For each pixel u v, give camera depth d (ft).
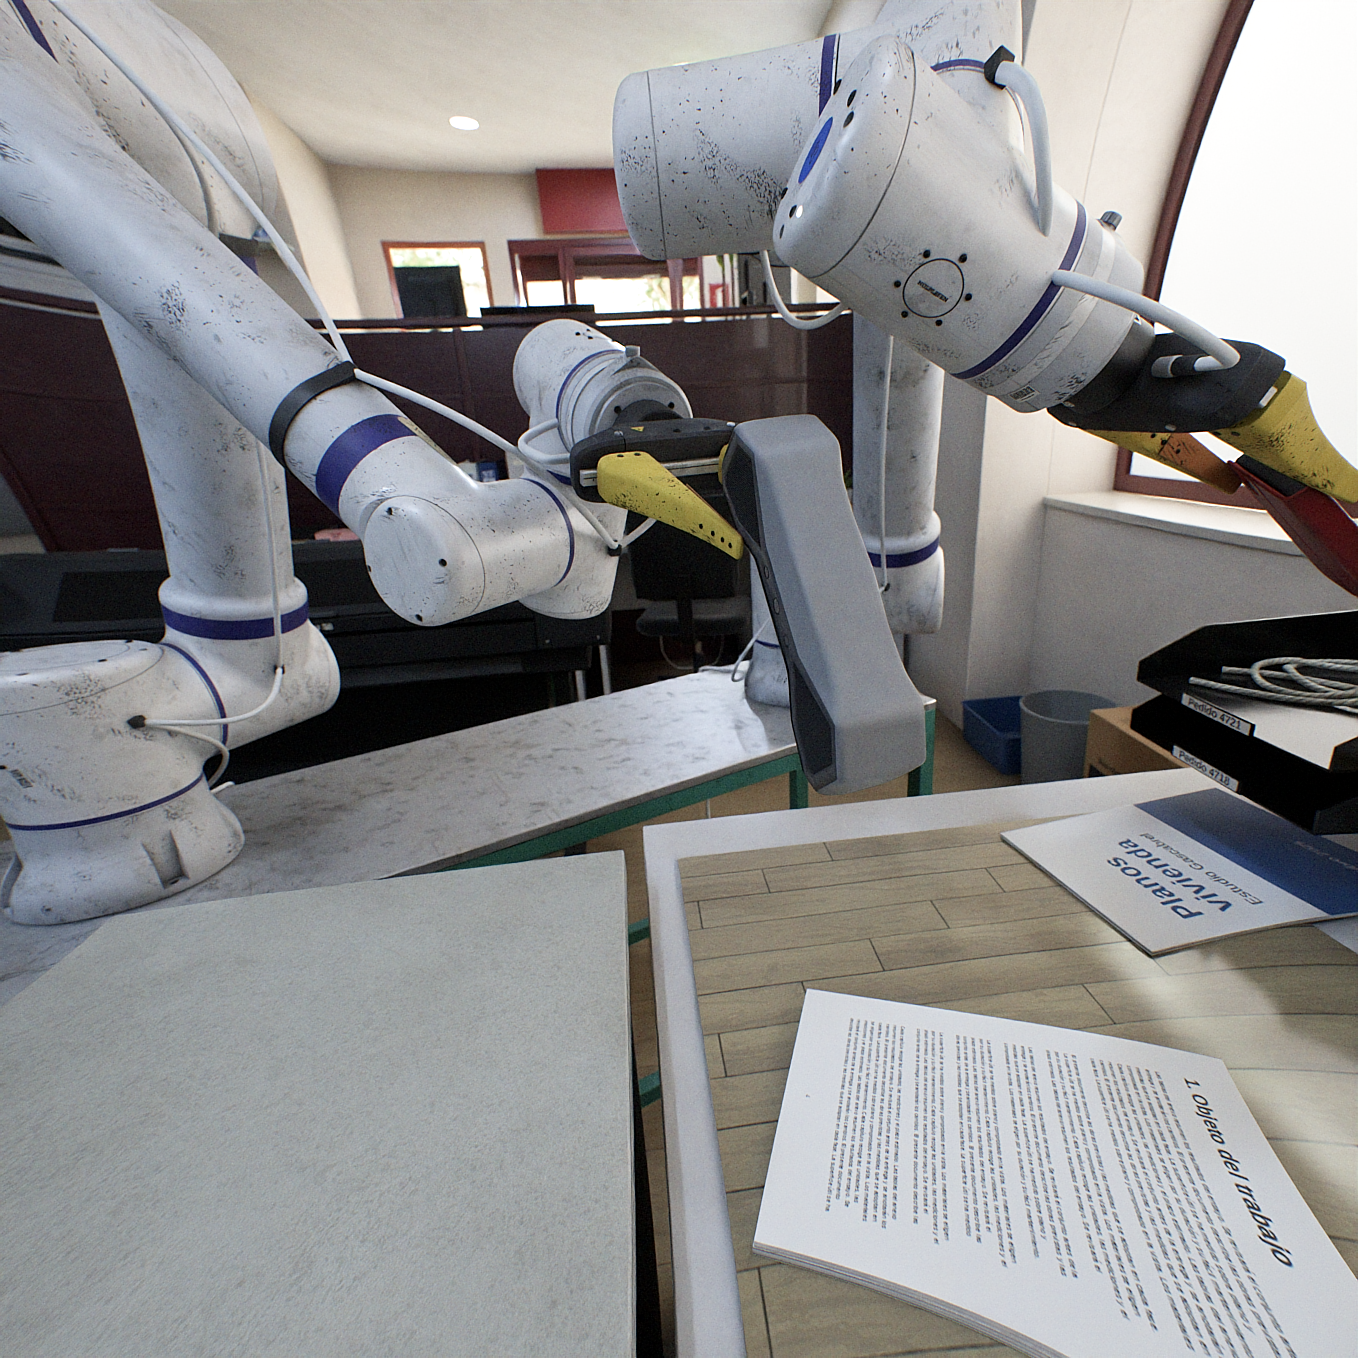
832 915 2.496
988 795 3.200
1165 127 8.101
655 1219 4.327
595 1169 1.553
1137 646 7.795
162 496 3.045
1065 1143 1.697
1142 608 7.669
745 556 13.048
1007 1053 1.914
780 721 4.464
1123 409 1.579
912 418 3.711
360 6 15.903
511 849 3.445
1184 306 8.098
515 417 12.100
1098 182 8.149
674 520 1.619
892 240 1.318
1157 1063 1.881
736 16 15.823
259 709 3.153
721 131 1.607
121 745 2.989
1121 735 6.624
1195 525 6.829
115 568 6.370
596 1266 1.393
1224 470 1.924
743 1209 1.622
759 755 4.050
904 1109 1.780
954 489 9.723
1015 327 1.416
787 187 1.476
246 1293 1.451
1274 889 2.514
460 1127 1.662
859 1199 1.596
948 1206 1.579
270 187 2.846
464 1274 1.406
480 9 15.544
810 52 1.585
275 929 2.345
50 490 11.745
